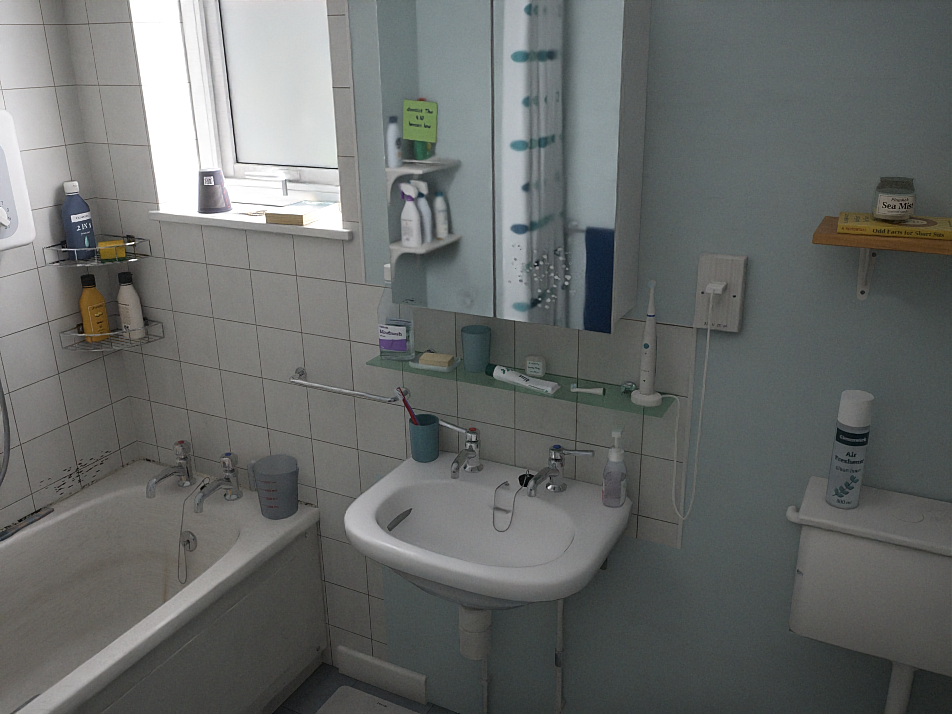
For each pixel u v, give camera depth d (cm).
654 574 195.1
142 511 250.6
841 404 153.3
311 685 250.7
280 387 231.4
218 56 228.9
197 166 240.6
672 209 166.7
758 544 180.7
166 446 262.0
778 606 183.2
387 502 189.8
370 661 247.8
